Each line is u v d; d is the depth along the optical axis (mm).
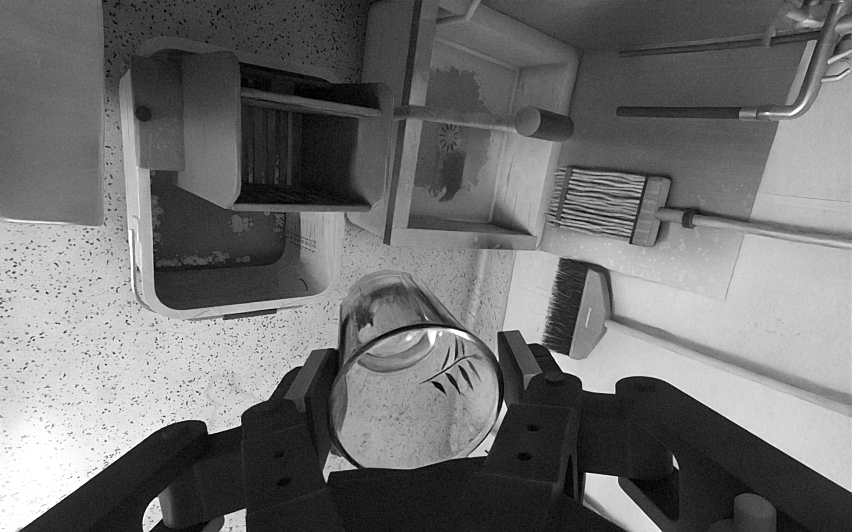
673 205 1373
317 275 1131
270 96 701
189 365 1322
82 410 1201
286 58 1278
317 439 134
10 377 1106
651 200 1338
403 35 1249
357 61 1395
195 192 819
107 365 1207
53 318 1120
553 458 85
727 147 1276
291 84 830
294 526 71
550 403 113
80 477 1238
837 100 1130
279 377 1493
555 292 1579
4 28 300
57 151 323
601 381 1544
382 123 821
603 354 1537
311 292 1092
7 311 1073
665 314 1398
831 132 1136
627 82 1466
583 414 117
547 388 120
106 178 1112
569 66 1558
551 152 1609
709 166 1306
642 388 114
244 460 93
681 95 1356
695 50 1300
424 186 1568
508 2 1256
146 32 1093
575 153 1593
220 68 687
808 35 1134
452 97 1549
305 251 1168
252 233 1174
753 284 1242
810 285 1162
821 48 883
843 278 1122
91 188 338
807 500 79
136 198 942
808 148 1163
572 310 1537
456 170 1633
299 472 88
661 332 1407
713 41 1300
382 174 834
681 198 1357
